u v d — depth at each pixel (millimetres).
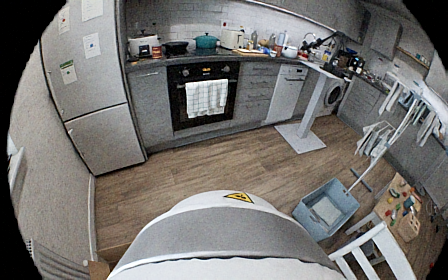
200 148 1725
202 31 1430
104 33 627
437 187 1435
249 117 1838
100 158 1165
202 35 1327
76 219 755
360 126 2357
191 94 1190
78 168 989
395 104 984
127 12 944
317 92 1633
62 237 531
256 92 1633
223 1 1266
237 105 1639
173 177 1426
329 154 1938
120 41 750
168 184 1367
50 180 580
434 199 1483
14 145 283
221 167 1580
